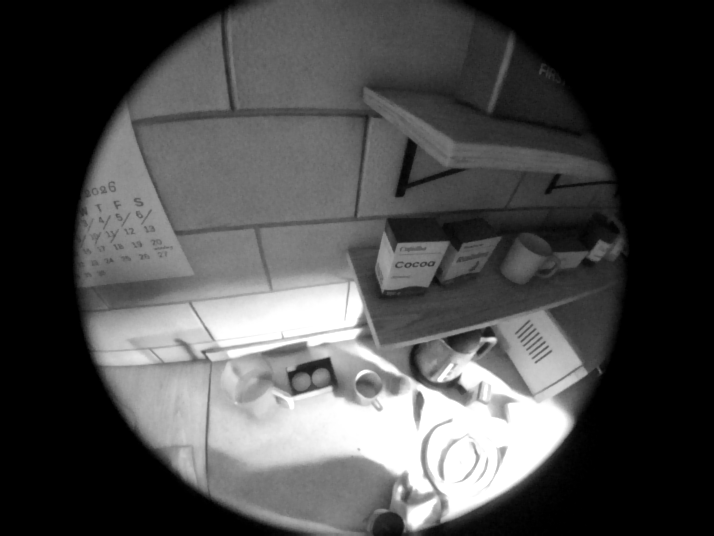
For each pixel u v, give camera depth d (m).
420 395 0.727
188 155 0.340
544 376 0.681
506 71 0.229
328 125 0.365
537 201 0.608
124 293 0.483
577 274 0.567
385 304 0.453
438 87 0.359
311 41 0.283
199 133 0.324
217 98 0.301
